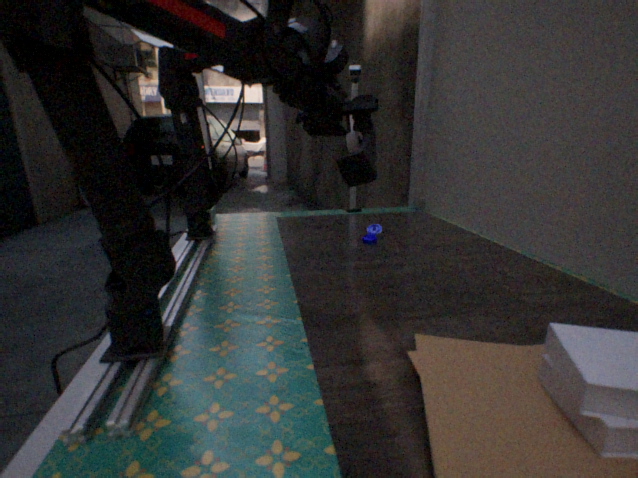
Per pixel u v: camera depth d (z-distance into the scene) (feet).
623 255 2.126
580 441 1.035
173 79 2.690
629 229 2.083
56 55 1.081
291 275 2.442
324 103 1.857
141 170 20.721
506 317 1.856
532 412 1.143
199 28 1.343
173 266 1.447
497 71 3.127
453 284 2.276
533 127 2.758
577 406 1.007
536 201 2.770
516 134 2.942
